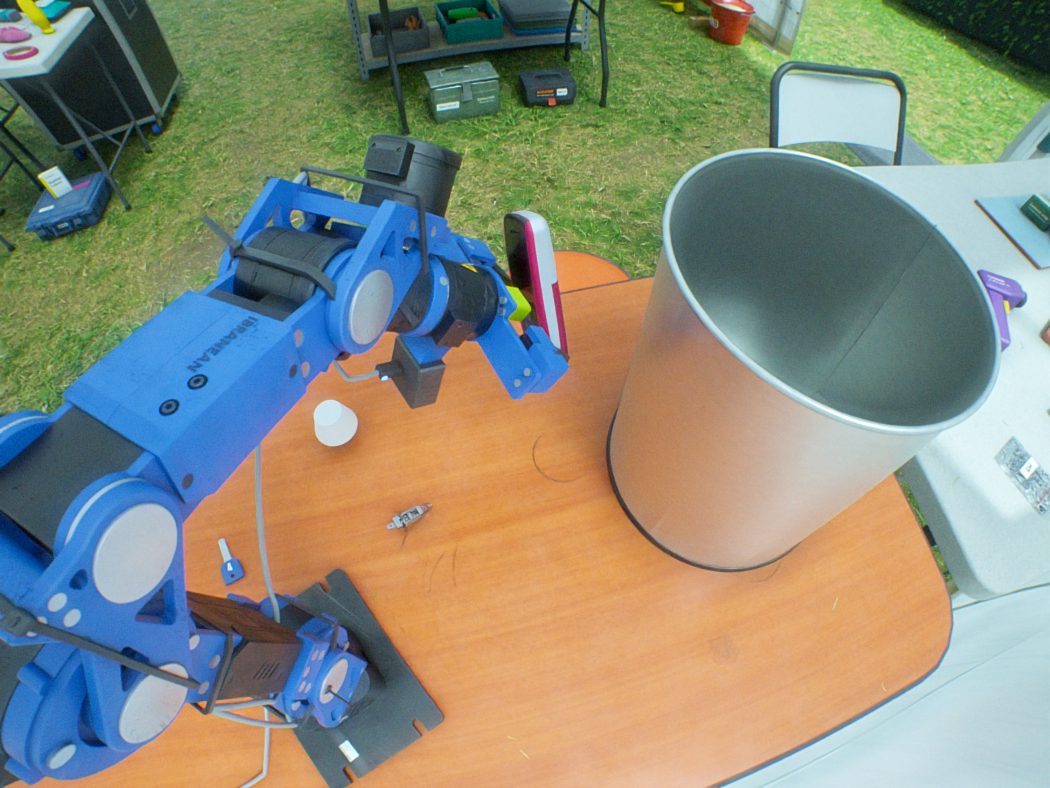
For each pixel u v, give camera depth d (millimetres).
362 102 2348
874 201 388
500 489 567
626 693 460
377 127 2198
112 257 1841
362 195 308
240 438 200
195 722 431
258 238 243
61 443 157
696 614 497
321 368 248
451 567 524
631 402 465
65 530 130
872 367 471
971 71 2974
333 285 229
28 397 1475
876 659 461
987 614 710
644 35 2795
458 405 620
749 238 471
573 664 475
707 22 2900
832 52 2905
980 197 886
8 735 137
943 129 2459
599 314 689
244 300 225
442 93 2093
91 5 1748
